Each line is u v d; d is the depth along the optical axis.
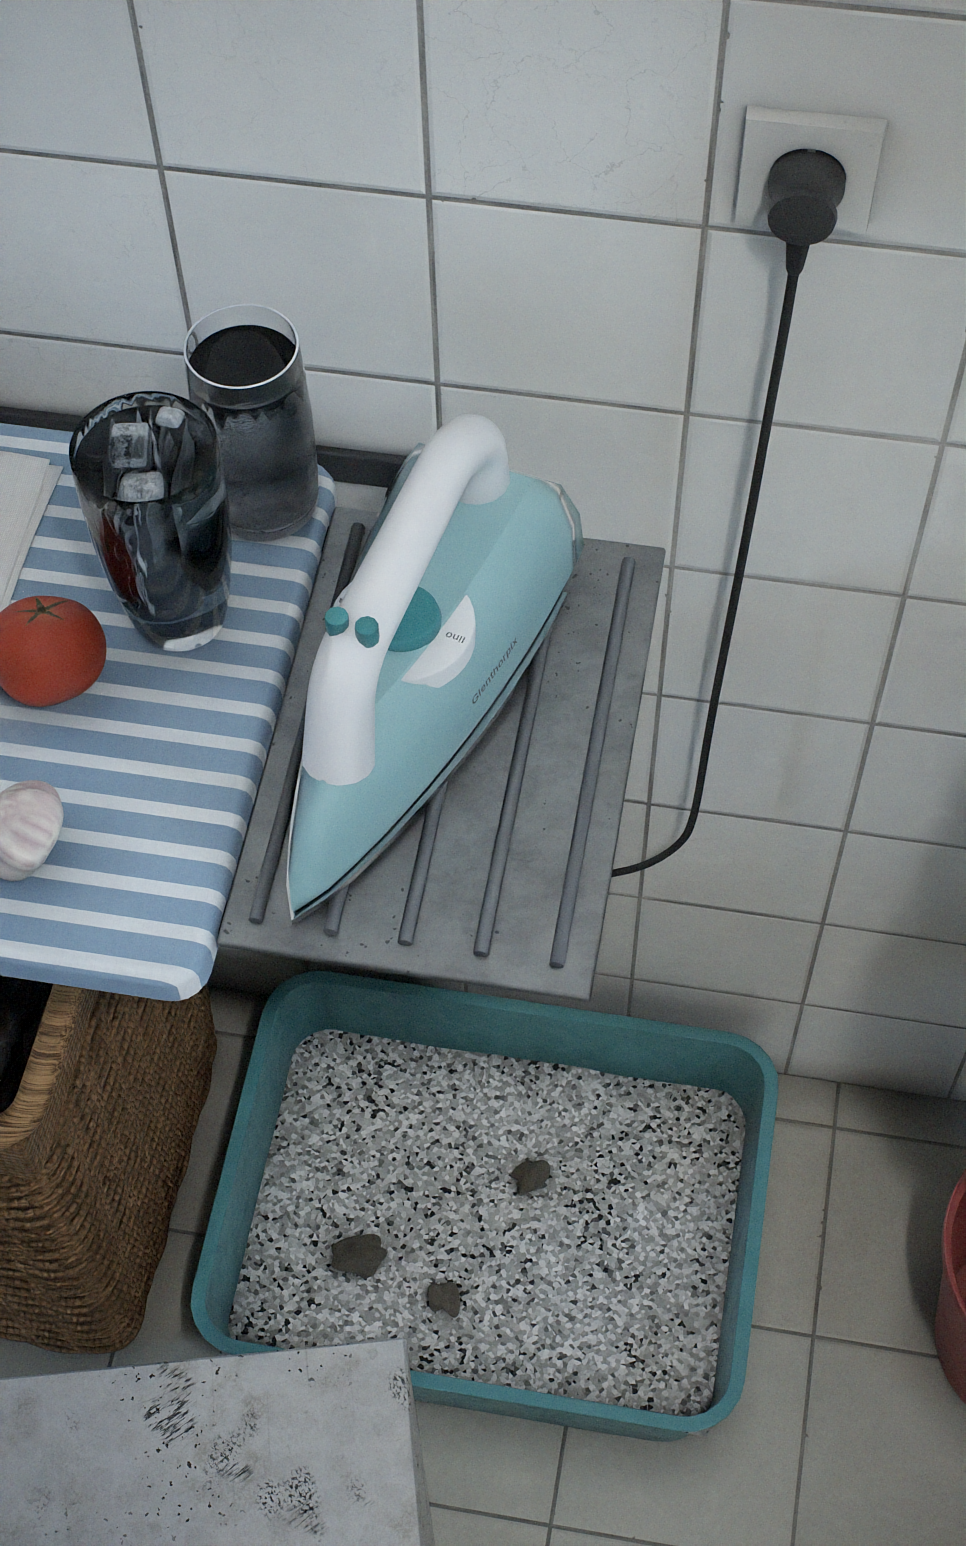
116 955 1.146
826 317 1.218
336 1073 2.013
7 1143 1.456
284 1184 1.954
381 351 1.307
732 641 1.491
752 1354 1.916
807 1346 1.919
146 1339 1.936
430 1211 1.941
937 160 1.112
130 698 1.231
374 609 1.086
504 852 1.174
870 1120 2.028
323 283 1.267
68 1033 1.496
